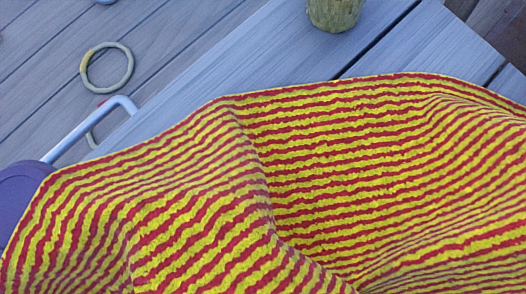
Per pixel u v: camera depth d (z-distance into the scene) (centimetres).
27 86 105.7
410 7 48.6
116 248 30.4
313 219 39.7
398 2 48.3
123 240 28.8
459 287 33.6
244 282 27.2
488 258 29.8
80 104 104.0
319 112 43.0
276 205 39.9
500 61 46.0
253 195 31.2
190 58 108.1
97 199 28.5
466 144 37.1
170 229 28.1
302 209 39.9
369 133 42.3
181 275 27.5
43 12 113.1
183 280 27.4
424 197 38.3
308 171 41.1
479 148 35.7
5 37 110.6
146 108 44.1
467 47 46.5
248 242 28.1
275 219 39.3
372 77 44.7
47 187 28.9
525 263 29.0
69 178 29.9
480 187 34.6
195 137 37.5
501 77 45.3
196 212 28.8
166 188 30.2
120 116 103.0
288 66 45.7
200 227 28.5
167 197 29.3
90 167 31.6
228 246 28.1
